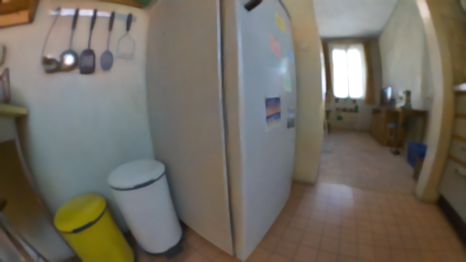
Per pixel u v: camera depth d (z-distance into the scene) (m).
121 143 0.580
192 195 0.529
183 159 0.505
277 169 0.559
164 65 0.470
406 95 1.157
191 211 0.576
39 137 0.248
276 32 0.441
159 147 0.623
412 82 1.183
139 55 0.575
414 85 1.140
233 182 0.375
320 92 0.894
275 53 0.438
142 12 0.504
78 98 0.382
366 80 2.694
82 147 0.422
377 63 2.475
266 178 0.473
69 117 0.360
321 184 1.049
